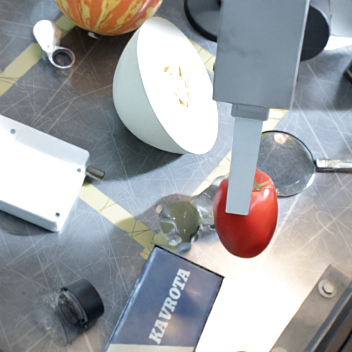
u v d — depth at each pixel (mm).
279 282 863
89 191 873
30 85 918
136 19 908
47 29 932
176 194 888
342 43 1010
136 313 765
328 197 918
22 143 856
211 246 868
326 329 783
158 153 907
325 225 901
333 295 862
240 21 541
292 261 876
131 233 860
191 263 799
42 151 855
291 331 838
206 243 869
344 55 1010
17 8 961
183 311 774
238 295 849
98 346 802
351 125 966
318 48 573
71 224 853
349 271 882
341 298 843
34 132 864
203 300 782
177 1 1004
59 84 925
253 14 537
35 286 818
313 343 795
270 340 833
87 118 912
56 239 843
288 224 895
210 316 834
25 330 797
